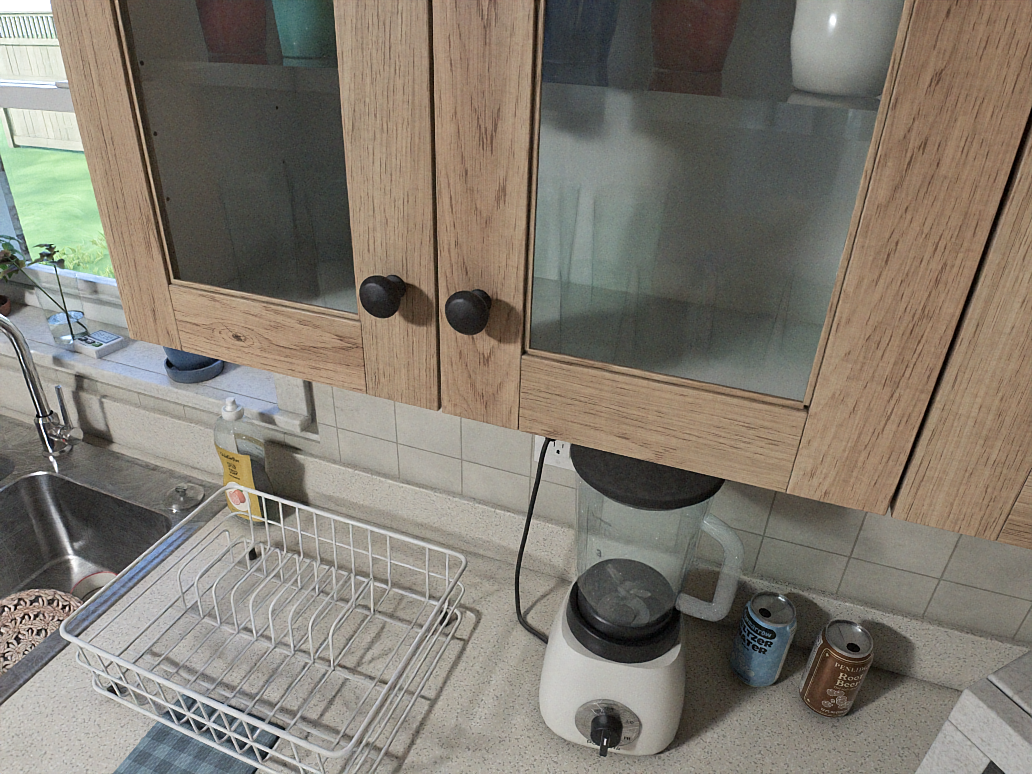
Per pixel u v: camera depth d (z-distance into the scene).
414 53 0.456
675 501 0.619
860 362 0.444
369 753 0.771
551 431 0.558
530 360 0.534
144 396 1.233
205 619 0.929
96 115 0.579
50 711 0.817
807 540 0.875
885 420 0.455
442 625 0.868
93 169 0.608
